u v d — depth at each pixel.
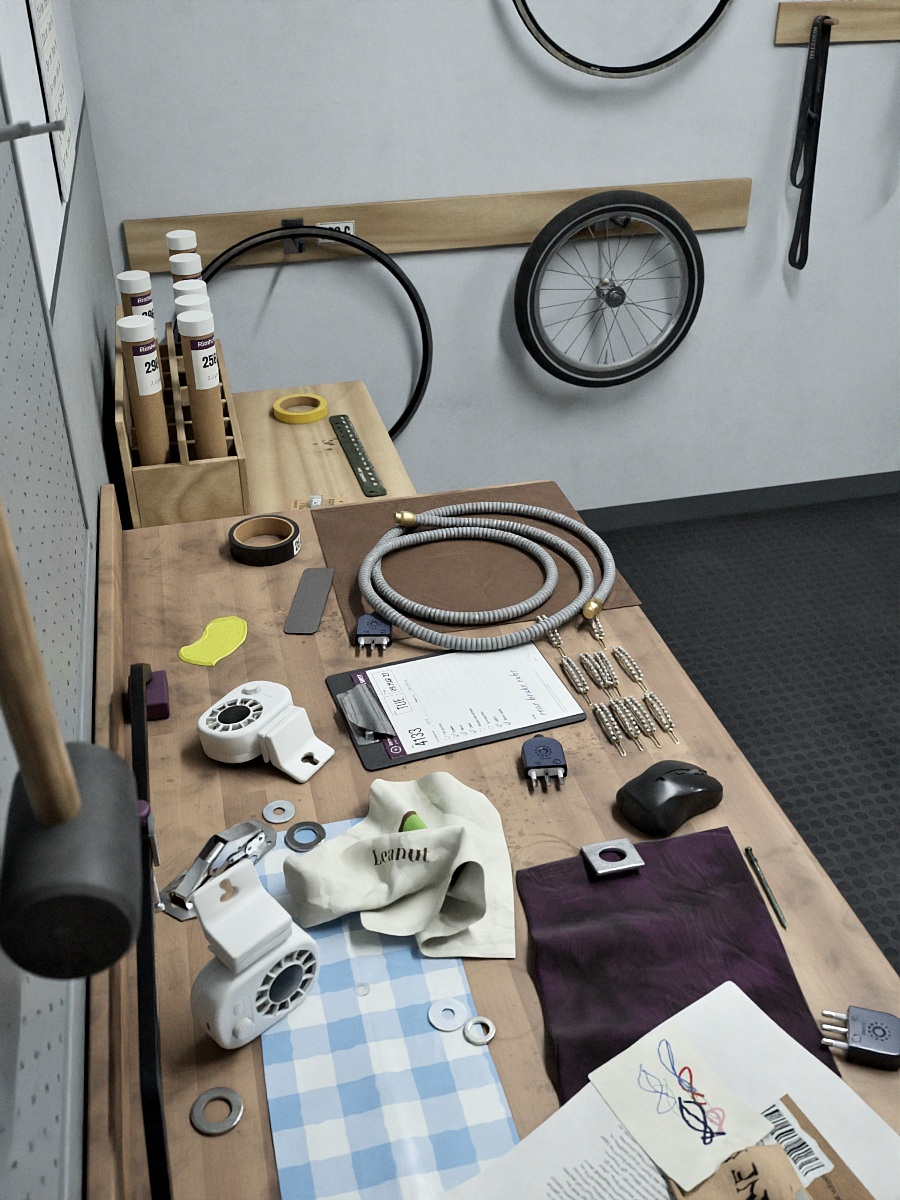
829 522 3.399
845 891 2.185
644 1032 0.862
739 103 2.800
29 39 1.389
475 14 2.555
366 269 2.799
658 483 3.325
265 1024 0.875
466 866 0.960
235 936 0.836
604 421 3.176
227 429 1.866
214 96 2.517
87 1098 0.782
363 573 1.390
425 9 2.525
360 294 2.828
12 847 0.480
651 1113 0.818
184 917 0.977
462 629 1.341
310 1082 0.844
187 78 2.486
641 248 2.937
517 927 0.968
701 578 3.142
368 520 1.565
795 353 3.206
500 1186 0.774
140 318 1.643
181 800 1.103
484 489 1.638
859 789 2.424
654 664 1.282
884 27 2.769
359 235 2.731
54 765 0.466
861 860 2.252
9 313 0.816
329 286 2.799
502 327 2.961
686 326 2.954
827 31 2.701
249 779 1.127
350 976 0.924
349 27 2.509
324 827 1.068
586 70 2.589
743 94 2.790
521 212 2.794
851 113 2.879
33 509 0.807
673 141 2.811
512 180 2.769
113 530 1.410
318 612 1.372
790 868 1.021
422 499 1.614
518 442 3.147
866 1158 0.789
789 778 2.456
